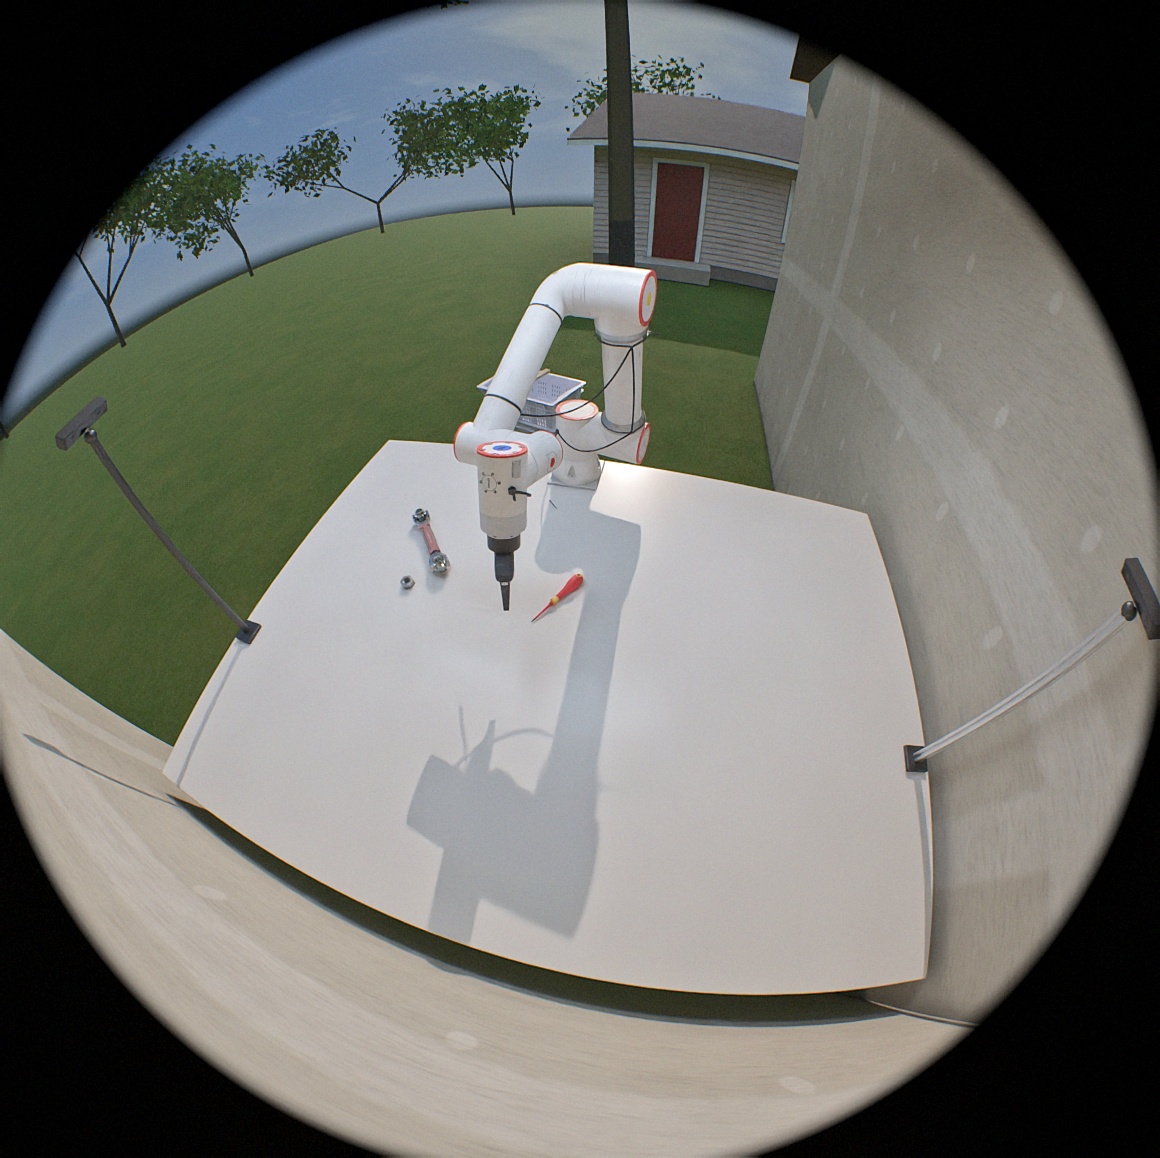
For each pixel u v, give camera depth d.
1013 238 0.418
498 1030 0.346
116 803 0.397
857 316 1.390
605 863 0.624
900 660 0.845
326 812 0.657
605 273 0.668
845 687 0.812
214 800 0.638
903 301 0.997
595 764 0.736
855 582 0.997
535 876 0.611
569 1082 0.249
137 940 0.164
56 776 0.292
